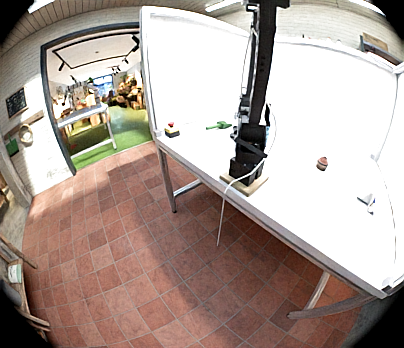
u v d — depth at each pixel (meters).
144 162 2.033
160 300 0.645
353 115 0.671
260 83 0.269
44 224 0.931
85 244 0.905
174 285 0.748
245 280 0.763
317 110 0.931
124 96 6.771
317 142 0.773
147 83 0.662
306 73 0.860
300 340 0.253
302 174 0.502
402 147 0.215
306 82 0.903
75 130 4.160
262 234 1.066
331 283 0.547
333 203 0.359
